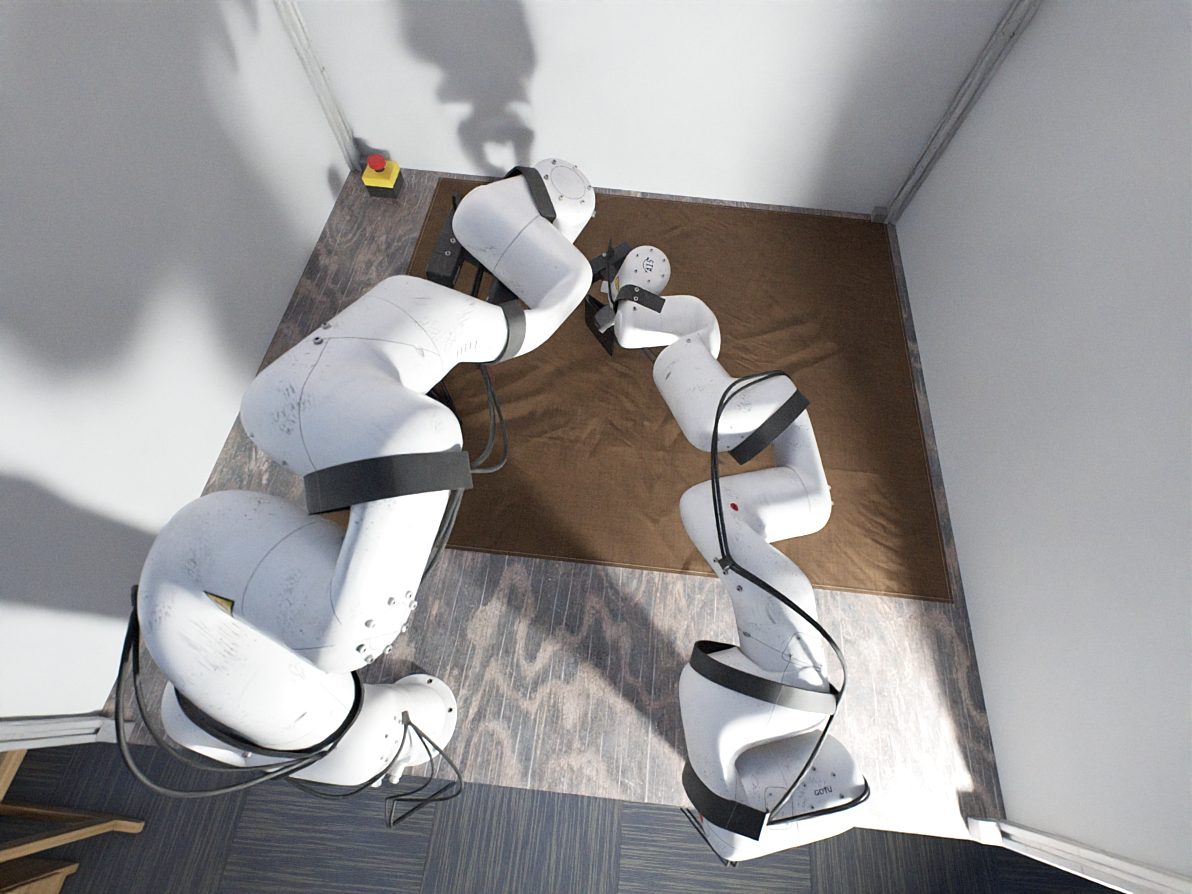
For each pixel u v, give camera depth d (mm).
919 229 1189
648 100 1121
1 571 646
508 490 971
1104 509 676
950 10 928
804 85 1063
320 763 519
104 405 753
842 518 970
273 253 1073
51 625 712
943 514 981
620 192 1321
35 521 678
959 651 878
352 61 1110
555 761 791
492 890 1317
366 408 316
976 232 989
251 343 1037
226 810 1369
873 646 877
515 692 829
